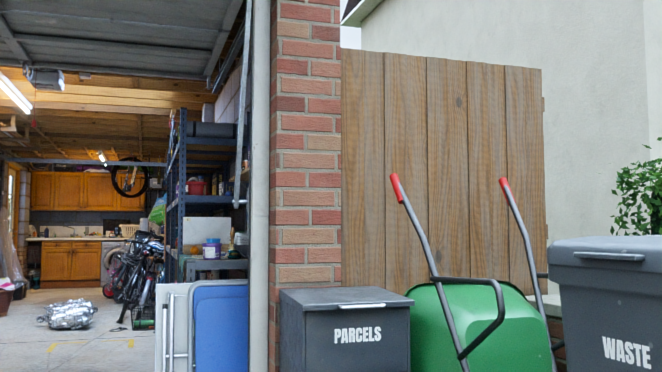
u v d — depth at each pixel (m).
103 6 2.775
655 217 2.351
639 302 1.214
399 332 1.990
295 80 2.292
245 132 3.733
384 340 1.971
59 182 10.661
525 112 2.648
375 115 2.420
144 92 5.650
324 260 2.276
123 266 8.341
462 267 2.496
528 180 2.634
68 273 10.335
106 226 11.015
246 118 3.955
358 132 2.384
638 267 1.188
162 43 3.330
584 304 1.366
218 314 2.554
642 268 1.179
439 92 2.516
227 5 2.770
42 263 10.215
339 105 2.343
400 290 2.392
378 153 2.411
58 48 3.384
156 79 4.947
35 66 3.649
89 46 3.258
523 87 2.655
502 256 2.563
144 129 7.543
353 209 2.353
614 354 1.283
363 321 1.952
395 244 2.399
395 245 2.399
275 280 2.211
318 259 2.269
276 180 2.239
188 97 5.779
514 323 2.041
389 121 2.431
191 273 2.714
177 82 5.363
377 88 2.431
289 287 2.225
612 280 1.260
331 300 1.954
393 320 1.986
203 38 3.246
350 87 2.387
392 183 2.292
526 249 2.256
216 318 2.547
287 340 2.070
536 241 2.624
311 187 2.281
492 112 2.600
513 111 2.628
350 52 2.398
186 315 2.665
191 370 2.485
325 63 2.337
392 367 1.973
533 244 2.618
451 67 2.550
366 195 2.381
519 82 2.650
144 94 5.648
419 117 2.483
